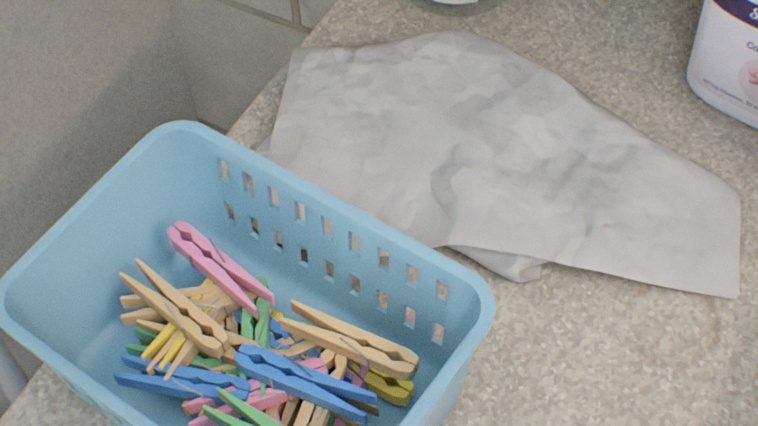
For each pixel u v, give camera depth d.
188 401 0.508
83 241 0.522
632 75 0.675
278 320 0.540
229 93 1.180
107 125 1.091
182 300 0.525
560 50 0.689
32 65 0.942
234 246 0.594
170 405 0.541
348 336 0.513
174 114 1.205
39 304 0.511
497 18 0.708
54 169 1.035
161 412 0.538
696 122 0.651
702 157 0.635
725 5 0.593
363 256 0.523
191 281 0.585
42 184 1.026
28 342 0.469
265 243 0.573
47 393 0.548
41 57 0.949
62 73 0.987
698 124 0.650
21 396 0.547
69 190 1.072
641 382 0.547
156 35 1.108
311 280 0.570
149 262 0.575
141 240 0.562
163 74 1.151
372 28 0.704
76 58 0.998
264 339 0.524
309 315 0.522
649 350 0.558
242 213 0.567
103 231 0.532
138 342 0.563
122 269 0.557
